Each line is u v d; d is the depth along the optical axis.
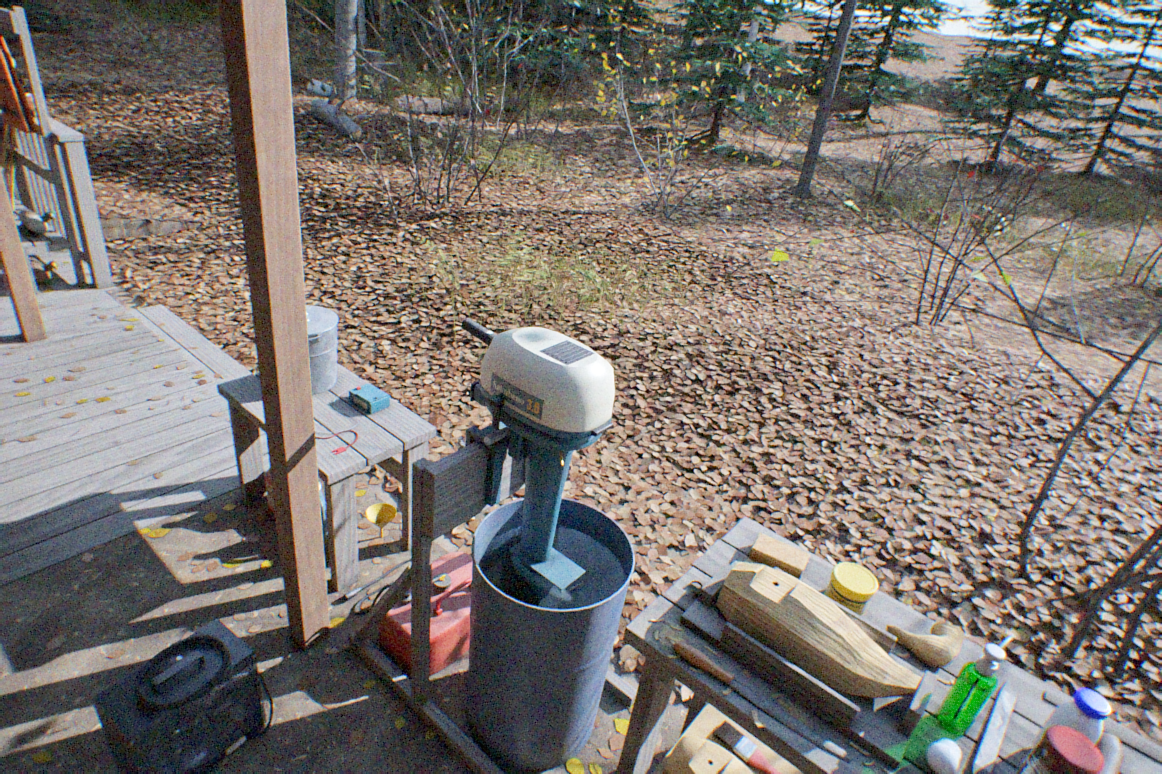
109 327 3.625
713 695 1.125
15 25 3.340
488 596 1.541
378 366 4.173
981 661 1.049
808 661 1.129
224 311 4.597
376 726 1.835
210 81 9.309
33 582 2.113
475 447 1.553
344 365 4.141
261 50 1.256
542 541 1.637
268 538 2.403
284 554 1.877
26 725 1.722
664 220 6.922
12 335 3.431
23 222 3.821
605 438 3.669
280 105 1.324
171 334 3.949
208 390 3.195
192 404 3.077
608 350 4.394
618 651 2.183
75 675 1.858
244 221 1.436
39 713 1.753
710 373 4.234
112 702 1.498
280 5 1.250
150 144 7.109
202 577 2.212
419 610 1.679
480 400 1.551
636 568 2.596
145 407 3.012
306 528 1.824
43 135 3.604
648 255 6.210
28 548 2.226
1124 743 1.126
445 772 1.748
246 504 2.543
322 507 2.318
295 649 2.016
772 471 3.514
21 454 2.633
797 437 3.808
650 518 2.999
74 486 2.512
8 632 1.949
